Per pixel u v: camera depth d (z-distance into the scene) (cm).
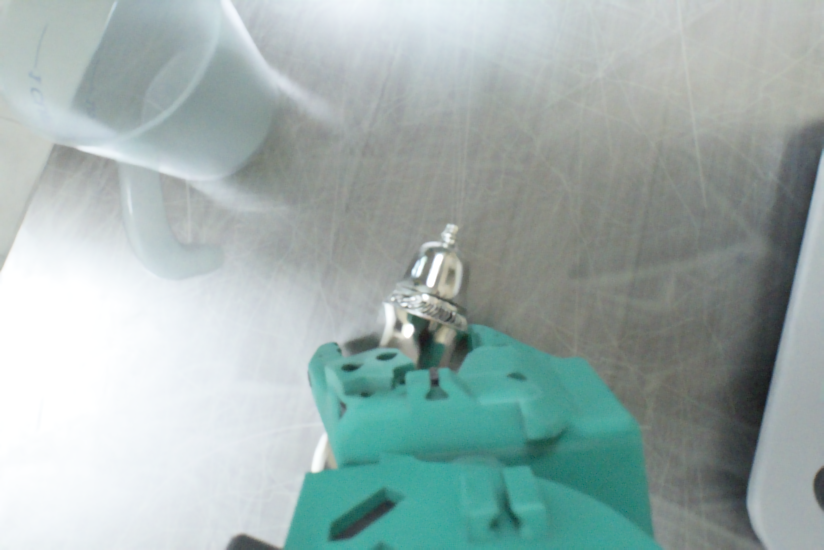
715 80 22.0
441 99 23.5
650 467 19.0
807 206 20.3
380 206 22.8
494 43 23.8
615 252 20.9
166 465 21.5
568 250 21.2
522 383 11.2
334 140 23.8
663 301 20.3
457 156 22.8
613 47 22.9
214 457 21.3
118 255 24.0
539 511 8.1
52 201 25.2
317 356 18.5
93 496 21.6
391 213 22.6
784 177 20.7
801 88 21.4
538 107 22.8
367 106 24.0
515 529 8.3
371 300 21.9
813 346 17.6
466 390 11.1
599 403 11.4
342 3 25.4
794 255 20.0
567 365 13.4
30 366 23.4
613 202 21.4
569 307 20.7
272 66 25.2
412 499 9.4
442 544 8.3
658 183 21.3
